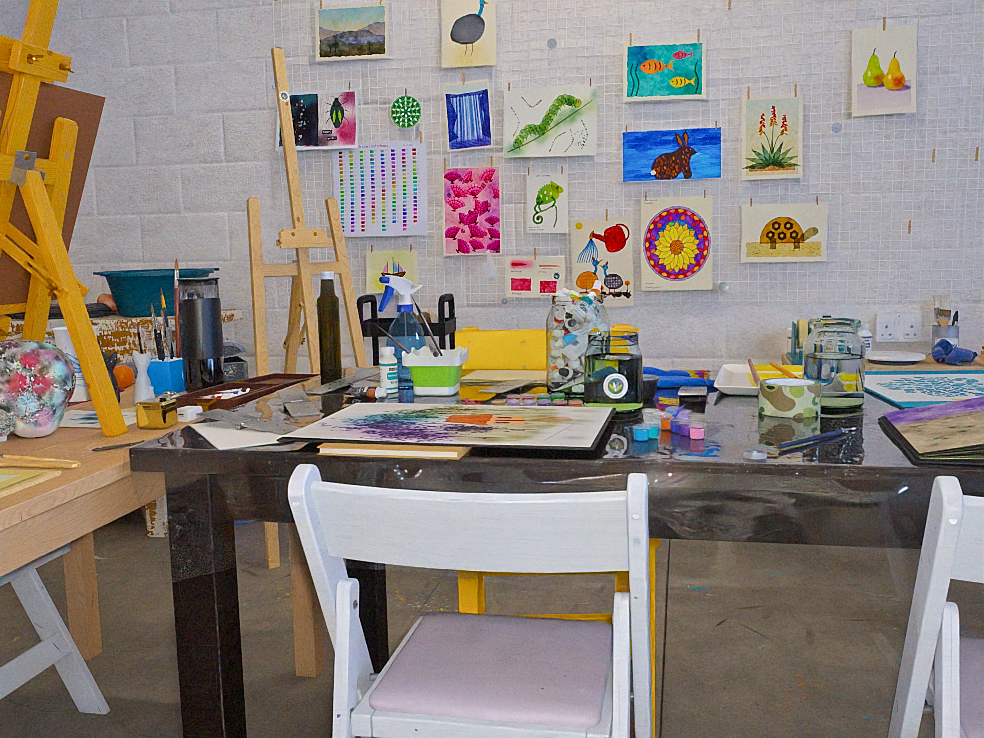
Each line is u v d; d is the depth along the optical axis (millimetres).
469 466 1317
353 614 1287
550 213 3566
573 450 1344
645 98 3435
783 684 2230
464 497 1144
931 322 3381
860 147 3348
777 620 2600
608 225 3535
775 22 3349
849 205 3380
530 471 1300
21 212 1719
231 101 3789
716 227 3482
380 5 3591
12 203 1656
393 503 1167
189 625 1481
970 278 3335
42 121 1686
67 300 1616
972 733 1166
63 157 1714
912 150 3313
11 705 2208
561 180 3546
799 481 1230
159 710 2169
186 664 1492
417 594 2850
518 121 3547
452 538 1181
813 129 3370
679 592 2821
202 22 3771
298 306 3240
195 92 3815
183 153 3861
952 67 3252
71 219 1869
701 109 3414
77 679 2154
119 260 3985
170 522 1463
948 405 1452
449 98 3588
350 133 3673
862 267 3400
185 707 1503
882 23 3278
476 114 3575
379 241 3748
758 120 3378
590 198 3559
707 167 3430
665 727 2046
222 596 1486
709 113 3433
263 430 1500
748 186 3440
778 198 3428
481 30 3528
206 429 1541
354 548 1235
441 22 3554
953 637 1146
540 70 3531
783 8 3336
